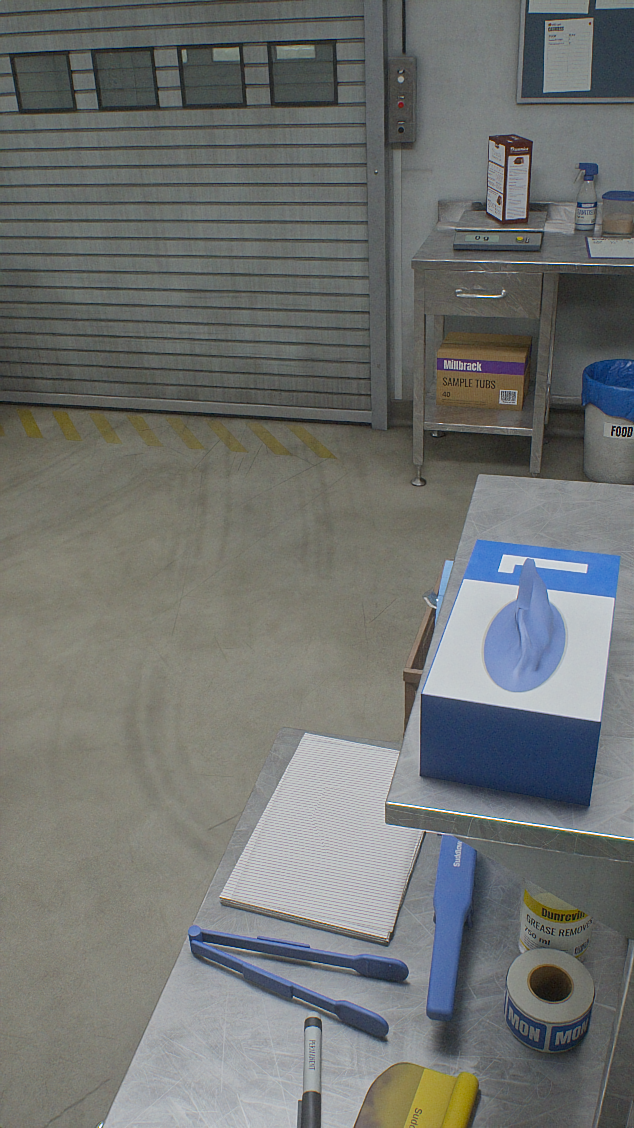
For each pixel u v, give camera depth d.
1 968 2.076
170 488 4.025
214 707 2.801
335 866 1.167
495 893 1.138
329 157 3.919
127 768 2.598
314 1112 0.906
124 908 2.202
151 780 2.555
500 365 3.793
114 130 4.089
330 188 3.981
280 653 3.011
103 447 4.414
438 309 3.542
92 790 2.532
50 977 2.052
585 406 3.842
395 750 1.338
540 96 3.641
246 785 2.524
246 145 3.987
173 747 2.662
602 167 3.733
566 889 0.712
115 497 3.977
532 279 3.402
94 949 2.109
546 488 1.091
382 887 1.137
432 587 3.293
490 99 3.711
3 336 4.731
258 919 1.121
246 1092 0.944
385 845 1.192
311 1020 0.988
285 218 4.091
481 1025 0.994
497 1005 1.013
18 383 4.847
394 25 3.662
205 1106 0.934
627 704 0.768
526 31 3.542
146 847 2.356
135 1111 0.932
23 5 3.911
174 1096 0.943
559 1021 0.938
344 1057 0.971
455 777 0.701
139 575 3.444
